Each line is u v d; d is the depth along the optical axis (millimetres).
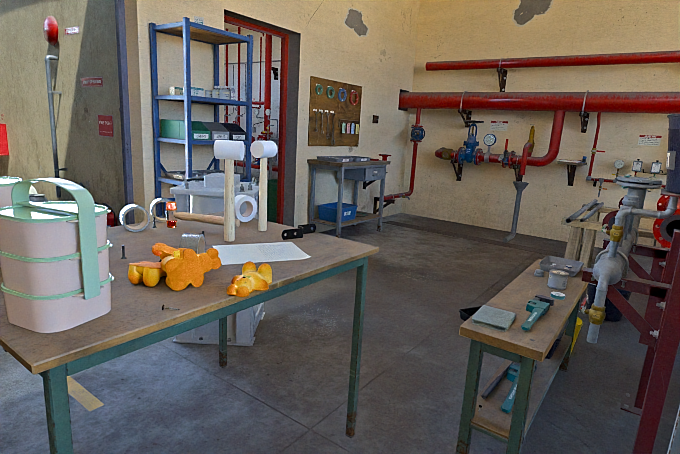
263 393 1988
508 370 1852
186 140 3034
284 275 1225
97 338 818
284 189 4773
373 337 2592
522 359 1421
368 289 3377
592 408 2020
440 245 4865
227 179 1495
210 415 1817
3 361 2121
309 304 3023
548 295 1834
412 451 1679
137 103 3194
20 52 5045
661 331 1397
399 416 1882
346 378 2147
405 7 5810
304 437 1720
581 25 5001
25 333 821
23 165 5478
